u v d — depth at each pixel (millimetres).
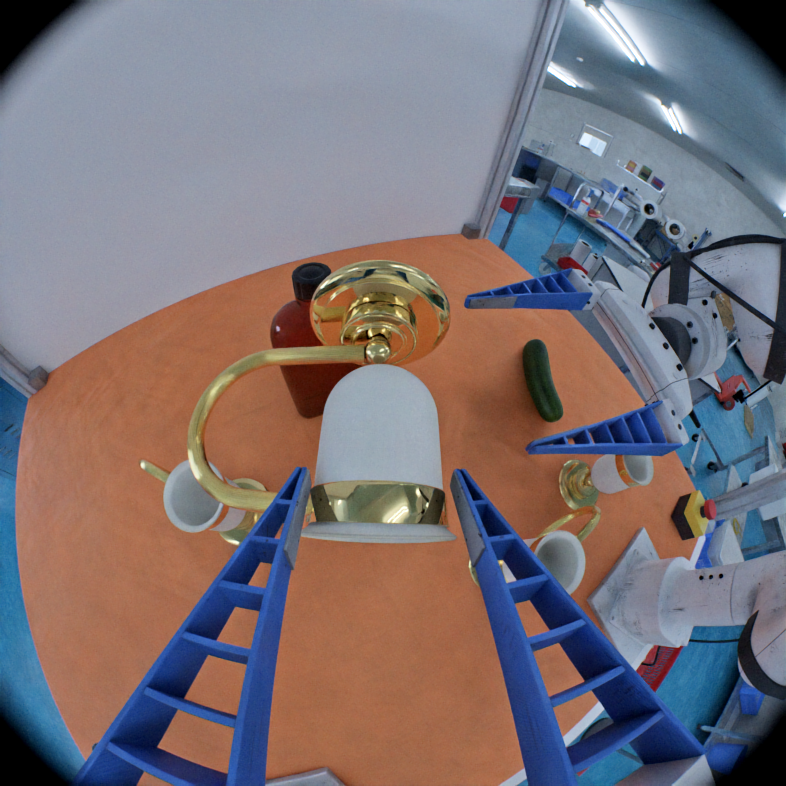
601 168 2956
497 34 212
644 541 298
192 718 127
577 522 325
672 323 153
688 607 148
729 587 109
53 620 116
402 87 298
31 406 267
